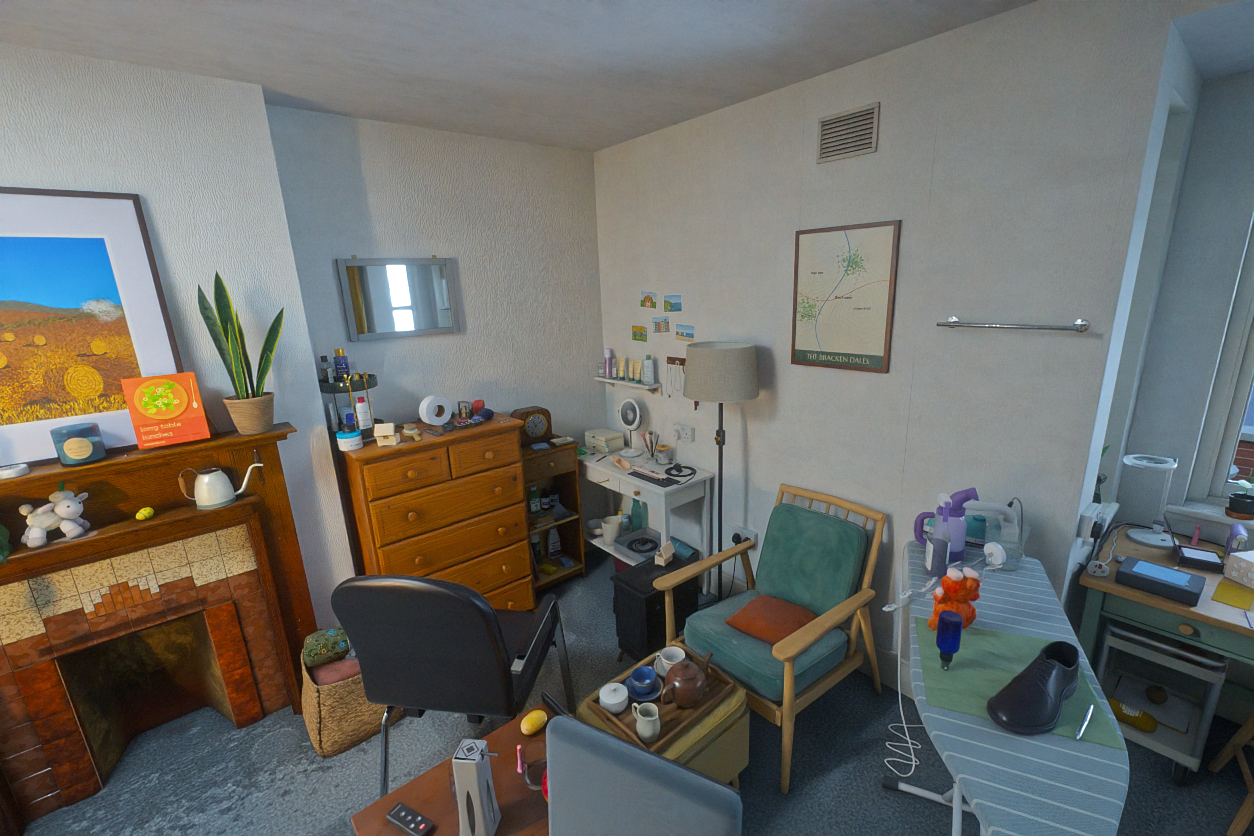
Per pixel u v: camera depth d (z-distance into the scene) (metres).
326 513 2.427
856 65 2.037
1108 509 2.172
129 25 1.549
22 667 1.870
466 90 2.163
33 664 1.888
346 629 1.709
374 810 1.409
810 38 1.811
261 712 2.375
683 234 2.853
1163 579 1.779
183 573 2.118
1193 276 2.030
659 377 3.216
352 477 2.428
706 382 2.433
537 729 1.619
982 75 1.751
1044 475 1.838
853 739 2.163
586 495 3.699
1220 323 2.001
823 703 2.350
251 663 2.327
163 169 1.892
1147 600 1.774
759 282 2.553
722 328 2.777
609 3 1.532
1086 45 1.554
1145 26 1.460
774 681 1.946
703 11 1.600
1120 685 2.177
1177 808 1.840
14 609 1.833
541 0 1.502
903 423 2.167
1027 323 1.790
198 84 1.912
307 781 2.072
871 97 2.019
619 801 1.008
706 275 2.789
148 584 2.056
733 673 2.071
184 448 1.920
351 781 2.065
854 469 2.370
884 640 2.423
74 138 1.744
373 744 2.230
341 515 2.470
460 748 1.292
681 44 1.818
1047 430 1.806
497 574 2.809
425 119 2.511
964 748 1.056
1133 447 2.256
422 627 1.635
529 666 1.949
